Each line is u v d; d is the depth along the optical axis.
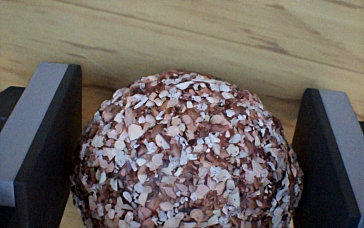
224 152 0.083
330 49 0.102
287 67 0.105
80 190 0.092
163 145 0.082
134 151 0.083
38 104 0.087
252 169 0.085
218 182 0.083
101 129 0.089
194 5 0.098
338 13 0.098
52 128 0.083
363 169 0.079
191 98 0.090
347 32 0.100
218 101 0.089
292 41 0.102
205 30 0.101
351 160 0.081
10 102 0.094
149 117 0.085
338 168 0.079
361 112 0.110
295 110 0.111
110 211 0.084
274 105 0.110
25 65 0.107
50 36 0.103
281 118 0.112
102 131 0.088
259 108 0.095
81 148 0.093
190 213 0.082
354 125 0.090
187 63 0.105
